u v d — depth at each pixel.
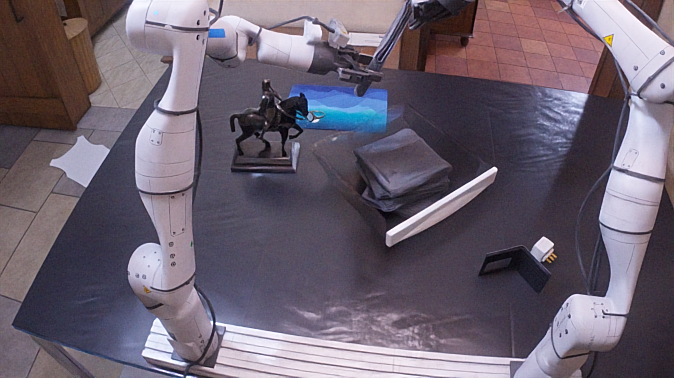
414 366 0.960
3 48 2.489
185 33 0.583
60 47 2.688
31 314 1.054
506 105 1.653
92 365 1.853
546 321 1.066
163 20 0.573
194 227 1.267
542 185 1.379
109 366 1.857
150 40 0.589
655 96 0.560
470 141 1.514
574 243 1.226
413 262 1.193
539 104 1.664
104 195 1.347
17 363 1.815
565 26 4.055
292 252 1.214
